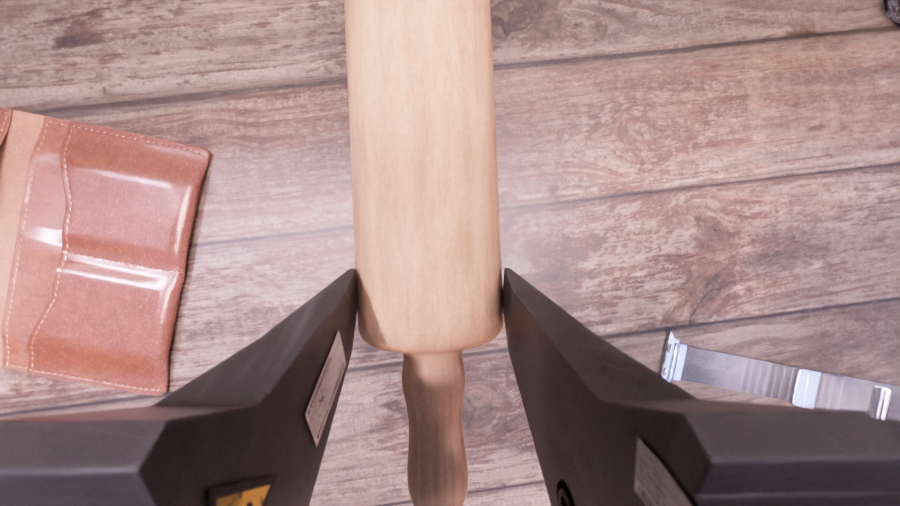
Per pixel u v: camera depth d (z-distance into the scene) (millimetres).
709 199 273
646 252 272
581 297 270
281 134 257
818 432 50
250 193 257
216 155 256
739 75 271
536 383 100
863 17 274
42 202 246
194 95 254
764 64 272
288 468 84
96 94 251
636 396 74
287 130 257
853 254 279
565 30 264
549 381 92
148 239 247
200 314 258
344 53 258
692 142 271
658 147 270
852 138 276
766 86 272
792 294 278
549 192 267
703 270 274
